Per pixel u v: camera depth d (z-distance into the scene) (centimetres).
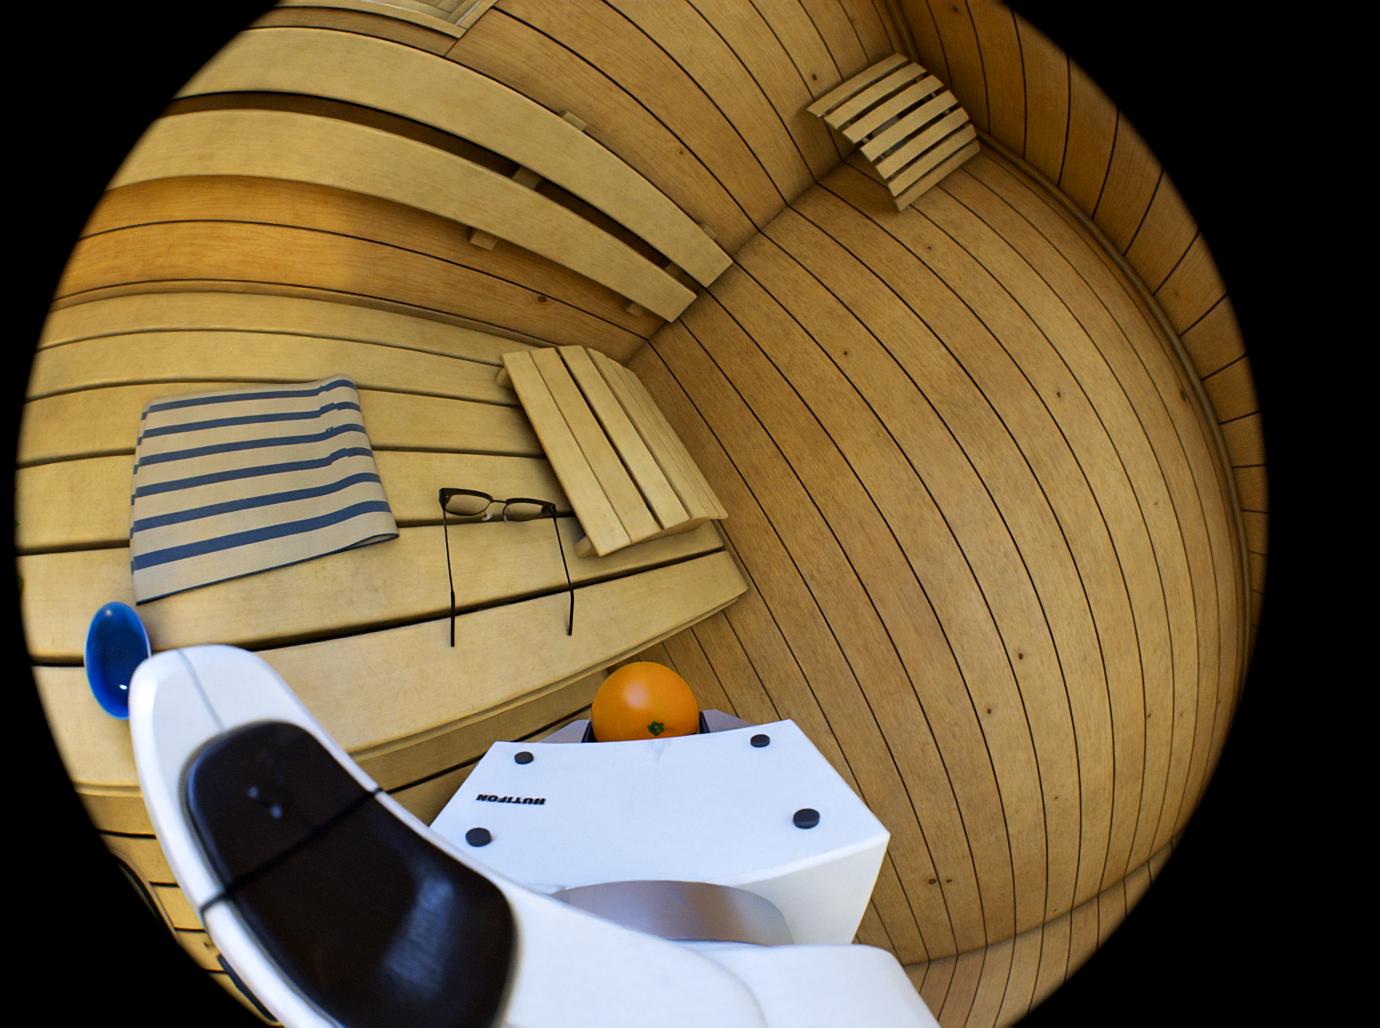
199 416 19.3
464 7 11.5
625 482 51.0
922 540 53.7
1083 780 25.4
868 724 58.7
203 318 21.2
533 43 20.2
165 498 14.7
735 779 8.4
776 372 68.2
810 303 62.4
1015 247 34.4
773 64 29.3
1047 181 22.2
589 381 57.6
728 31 22.9
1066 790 27.8
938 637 51.5
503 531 42.0
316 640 89.8
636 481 52.2
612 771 9.5
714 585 65.4
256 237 23.0
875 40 20.3
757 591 73.3
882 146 35.7
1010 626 43.0
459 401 48.1
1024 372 39.2
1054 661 36.4
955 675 49.0
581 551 47.4
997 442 44.2
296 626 21.4
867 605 59.9
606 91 30.8
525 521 45.2
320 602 24.0
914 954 36.9
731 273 71.7
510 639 35.2
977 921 29.5
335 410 31.9
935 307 47.9
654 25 21.2
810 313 62.7
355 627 26.0
